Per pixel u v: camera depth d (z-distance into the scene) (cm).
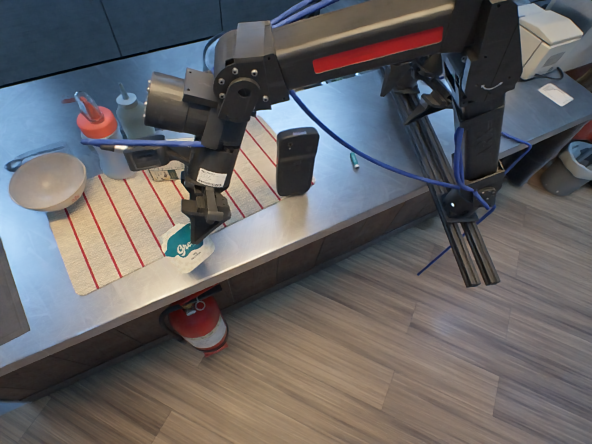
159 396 134.2
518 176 143.5
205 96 35.5
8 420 125.5
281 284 155.5
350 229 138.5
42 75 225.3
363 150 76.0
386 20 29.7
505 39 29.8
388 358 148.3
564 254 182.6
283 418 133.6
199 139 40.4
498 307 164.1
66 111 95.8
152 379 137.1
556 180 197.3
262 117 79.0
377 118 81.7
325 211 66.9
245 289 138.7
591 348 156.6
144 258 58.9
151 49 223.9
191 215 42.3
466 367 148.5
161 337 137.6
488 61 31.8
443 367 147.9
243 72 32.0
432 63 52.4
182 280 57.7
